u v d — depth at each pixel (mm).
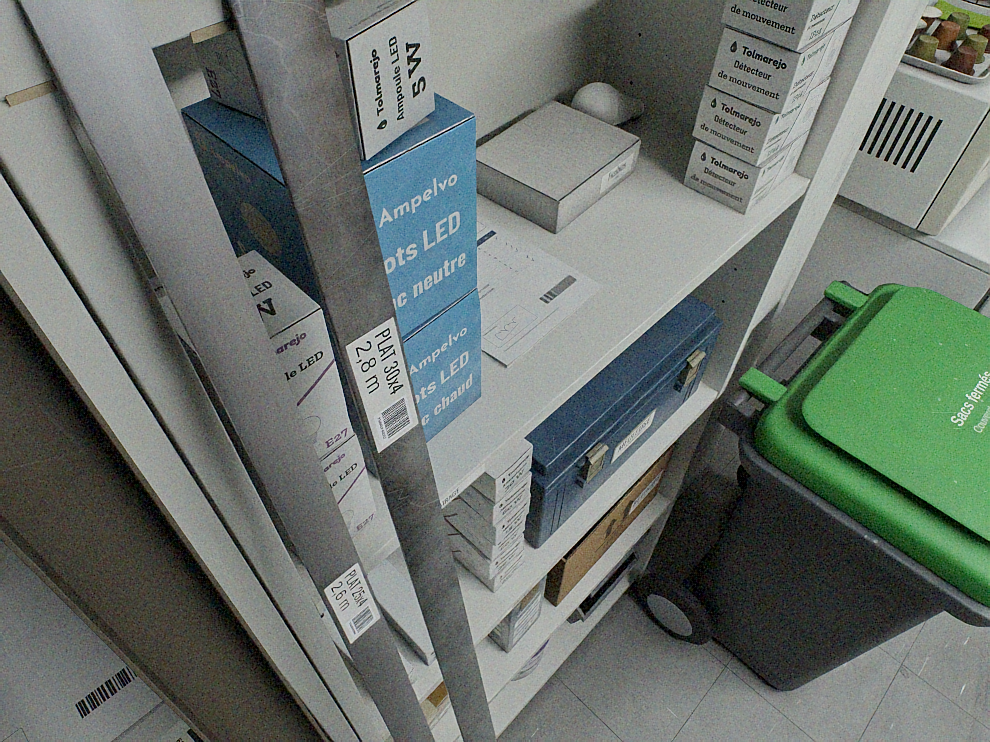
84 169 201
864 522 987
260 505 359
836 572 1144
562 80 886
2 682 439
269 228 390
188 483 309
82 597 245
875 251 1448
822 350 1157
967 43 1200
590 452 861
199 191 214
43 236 216
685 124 891
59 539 229
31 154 189
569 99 920
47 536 226
